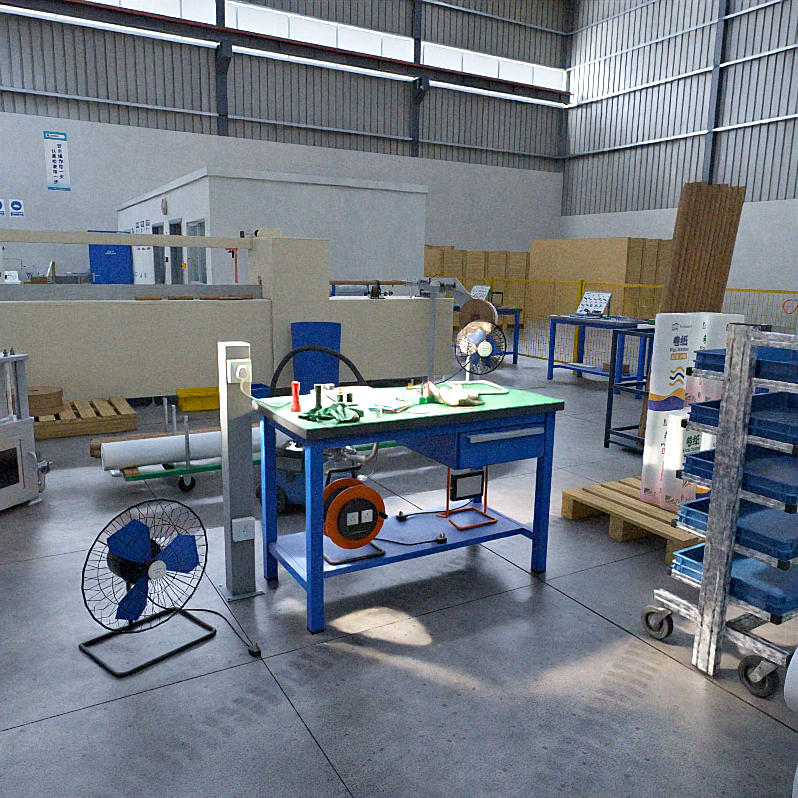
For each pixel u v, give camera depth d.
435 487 4.308
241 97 18.643
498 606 2.809
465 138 22.371
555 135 24.210
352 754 1.944
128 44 17.073
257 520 3.703
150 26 16.824
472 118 22.370
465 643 2.528
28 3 15.519
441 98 21.711
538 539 3.082
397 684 2.273
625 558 3.299
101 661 2.347
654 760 1.942
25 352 5.910
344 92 20.063
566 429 5.929
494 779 1.859
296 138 19.594
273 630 2.594
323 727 2.055
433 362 7.890
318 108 19.760
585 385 8.193
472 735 2.032
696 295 4.903
